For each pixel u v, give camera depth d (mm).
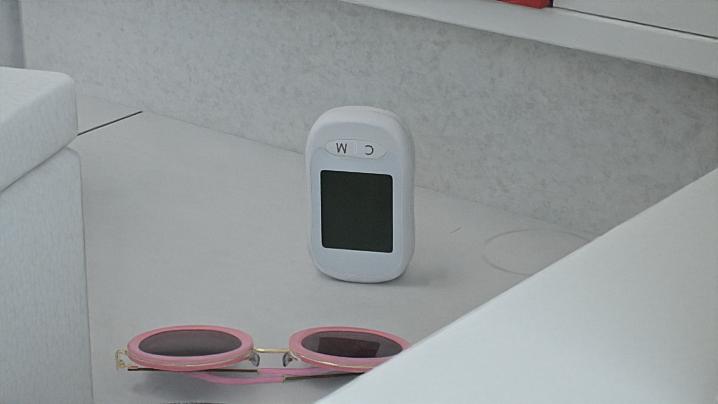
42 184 742
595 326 343
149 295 980
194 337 886
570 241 1042
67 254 771
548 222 1069
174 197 1114
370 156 960
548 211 1068
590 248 378
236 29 1187
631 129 1013
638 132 1011
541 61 1039
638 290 358
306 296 976
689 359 330
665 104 994
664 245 379
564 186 1055
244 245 1043
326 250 987
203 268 1013
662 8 908
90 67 1292
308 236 987
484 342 338
